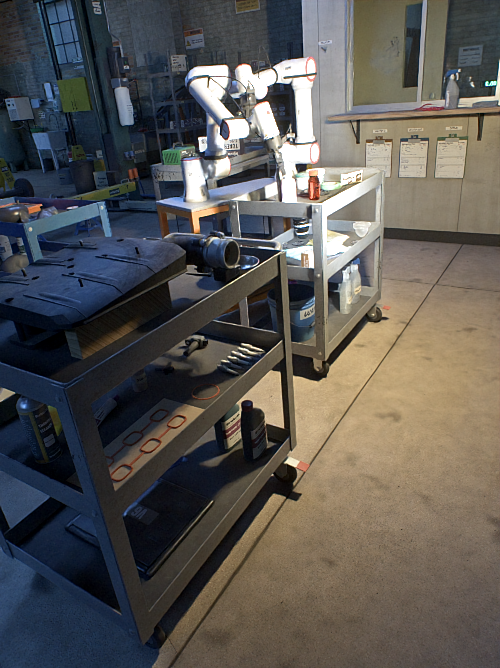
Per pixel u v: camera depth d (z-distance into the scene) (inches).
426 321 111.74
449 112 137.87
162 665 48.65
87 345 41.23
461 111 136.24
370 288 113.27
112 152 249.78
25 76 435.59
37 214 94.20
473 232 156.74
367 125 159.99
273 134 82.06
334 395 88.29
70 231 223.86
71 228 229.29
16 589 57.81
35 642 51.85
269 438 70.57
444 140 149.20
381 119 156.96
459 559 56.46
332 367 97.07
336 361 99.04
